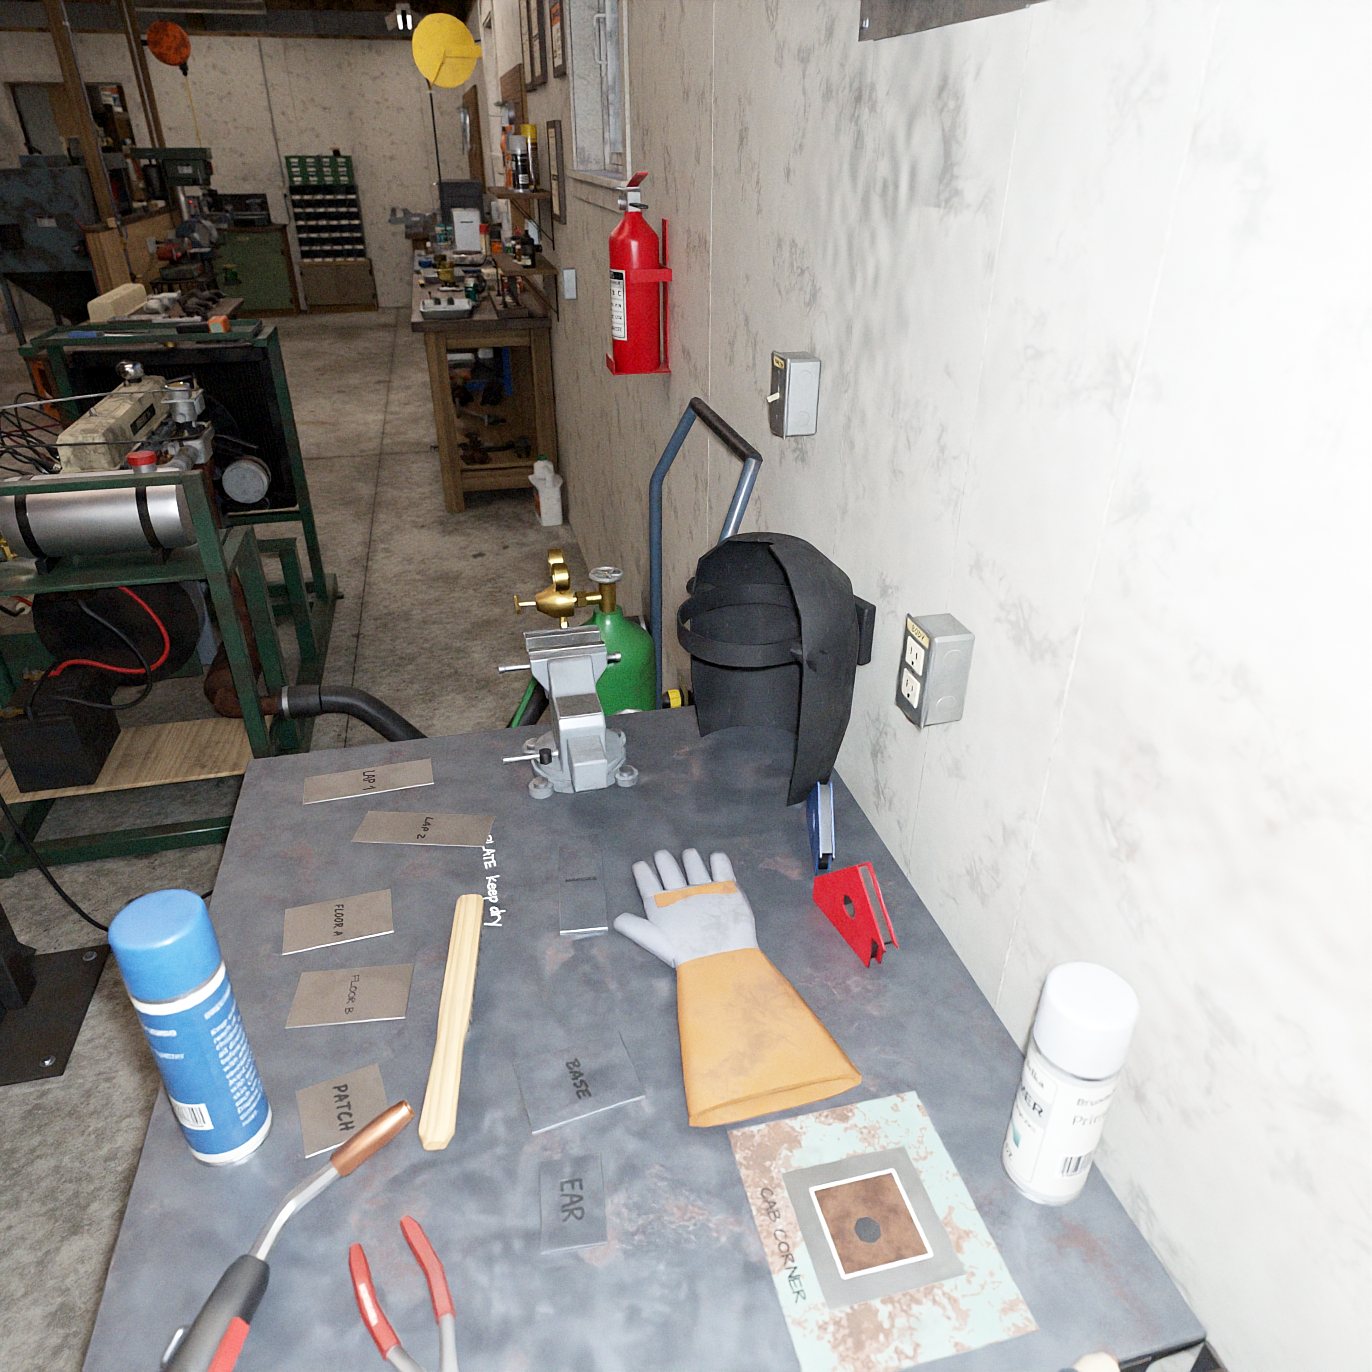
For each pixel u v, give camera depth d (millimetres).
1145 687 740
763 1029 872
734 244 1617
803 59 1245
